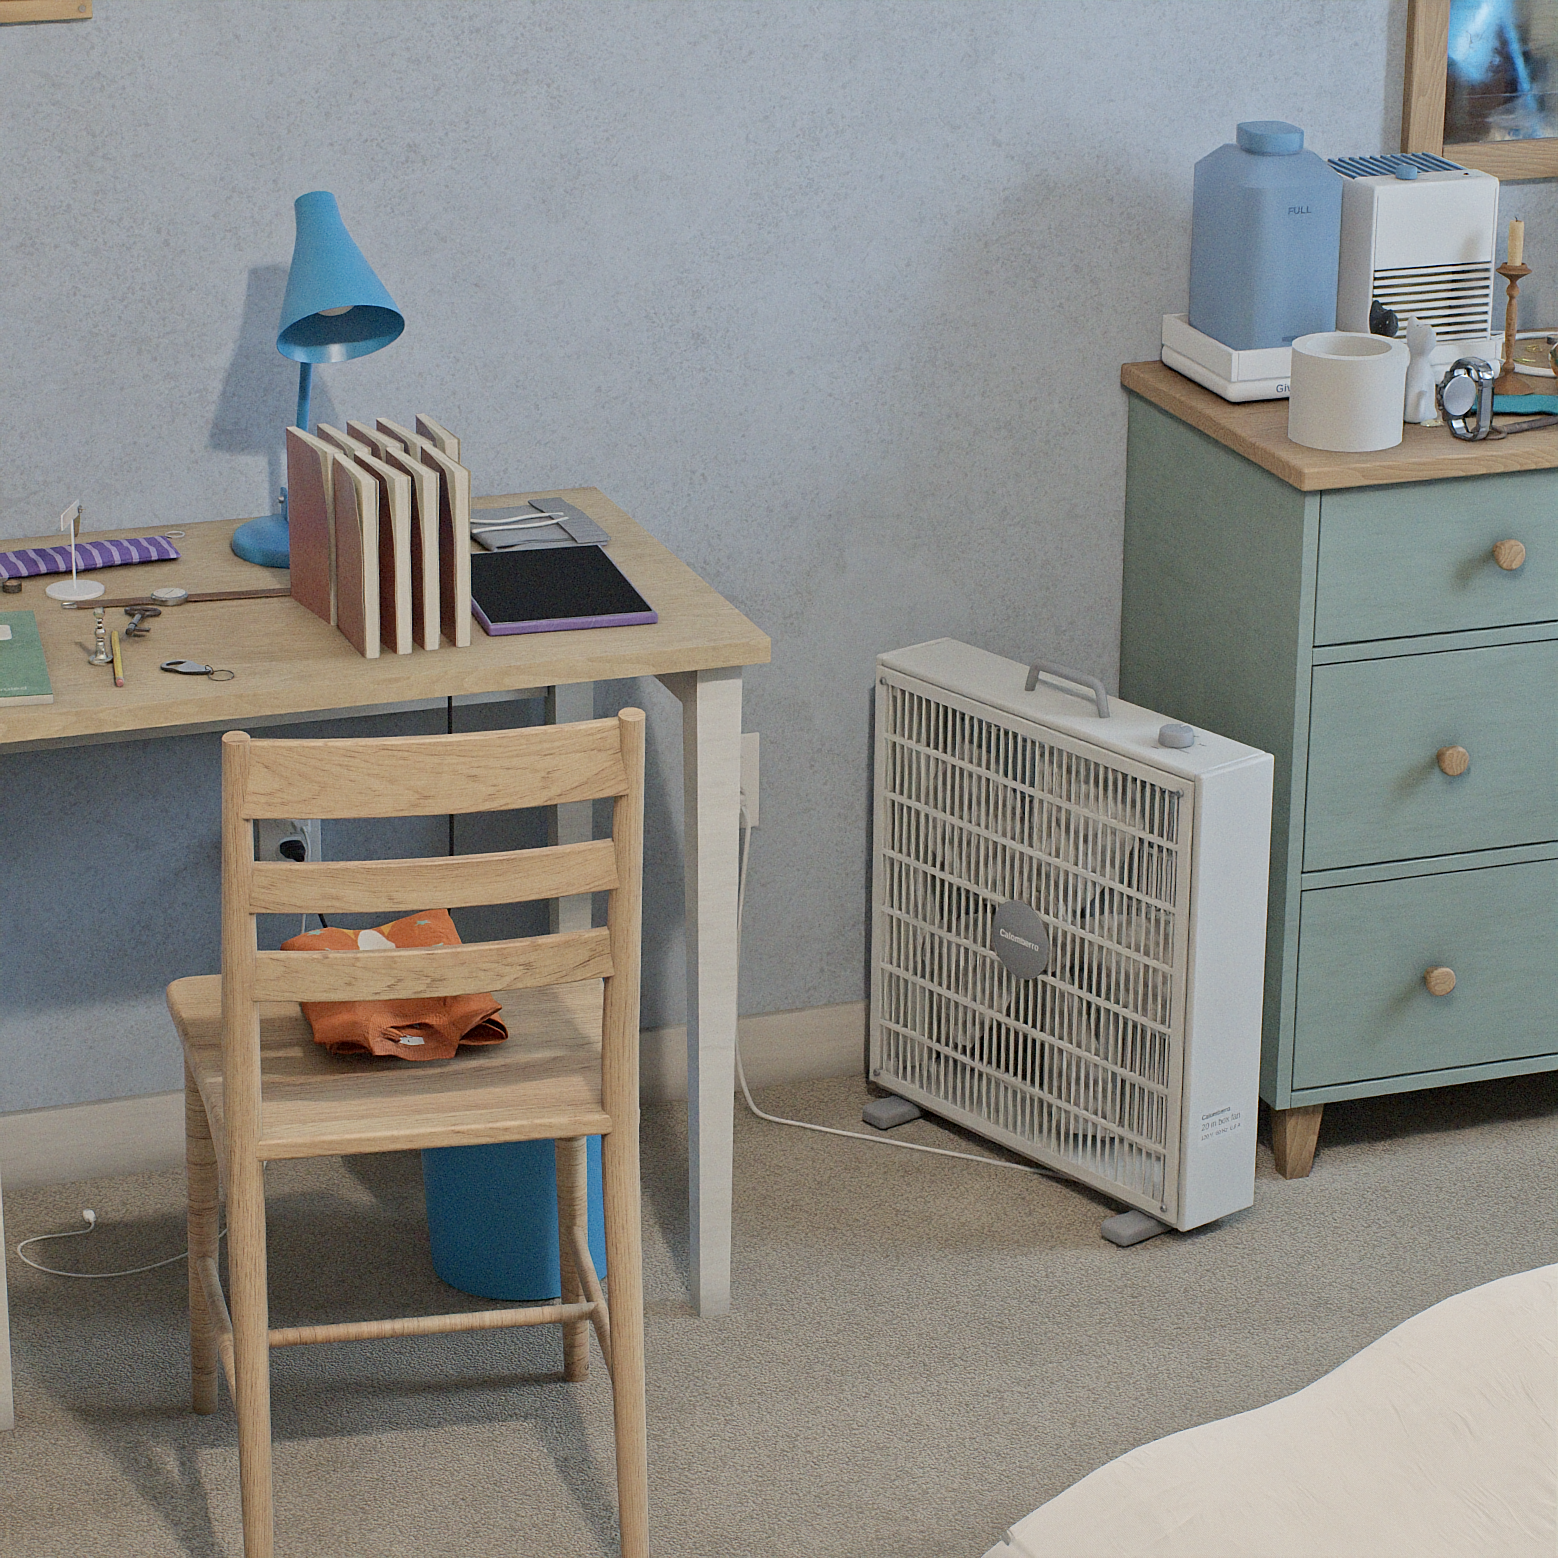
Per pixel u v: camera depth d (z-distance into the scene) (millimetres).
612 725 3930
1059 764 4946
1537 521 4905
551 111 4877
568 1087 4171
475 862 3950
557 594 4588
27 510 4817
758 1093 5312
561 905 5095
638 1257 4155
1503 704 4964
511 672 4414
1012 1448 4489
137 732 4878
